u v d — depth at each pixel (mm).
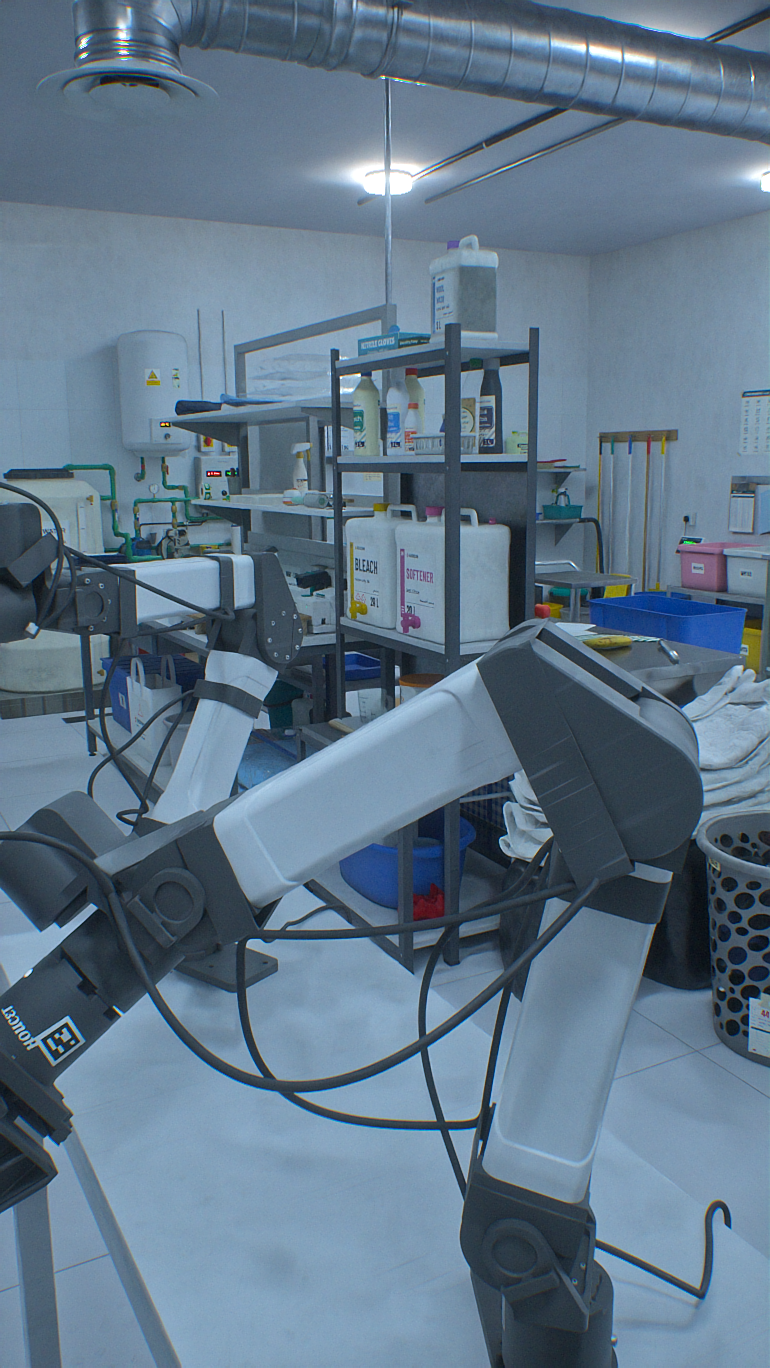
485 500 3303
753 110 3632
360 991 1102
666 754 502
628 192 6518
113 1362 1812
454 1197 793
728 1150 2346
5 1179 605
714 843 2857
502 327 8340
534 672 509
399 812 563
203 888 587
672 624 5231
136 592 1032
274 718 5319
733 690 3294
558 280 8506
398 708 570
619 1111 2490
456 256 2935
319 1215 776
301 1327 676
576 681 506
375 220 7205
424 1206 784
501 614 3158
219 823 582
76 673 6529
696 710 3215
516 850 2954
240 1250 743
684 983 3038
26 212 6639
